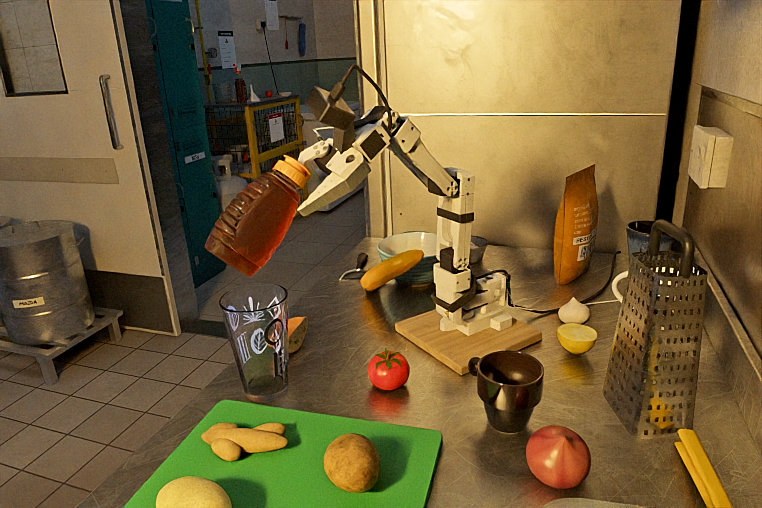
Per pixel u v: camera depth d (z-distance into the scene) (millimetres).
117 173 2423
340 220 4415
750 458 581
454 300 802
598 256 1161
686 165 1145
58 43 2282
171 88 2877
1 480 1772
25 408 2156
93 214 2559
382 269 954
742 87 794
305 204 640
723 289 822
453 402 707
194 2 3668
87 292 2491
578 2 1047
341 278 1101
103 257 2637
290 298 3046
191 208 3113
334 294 1042
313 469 585
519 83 1135
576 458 546
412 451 605
